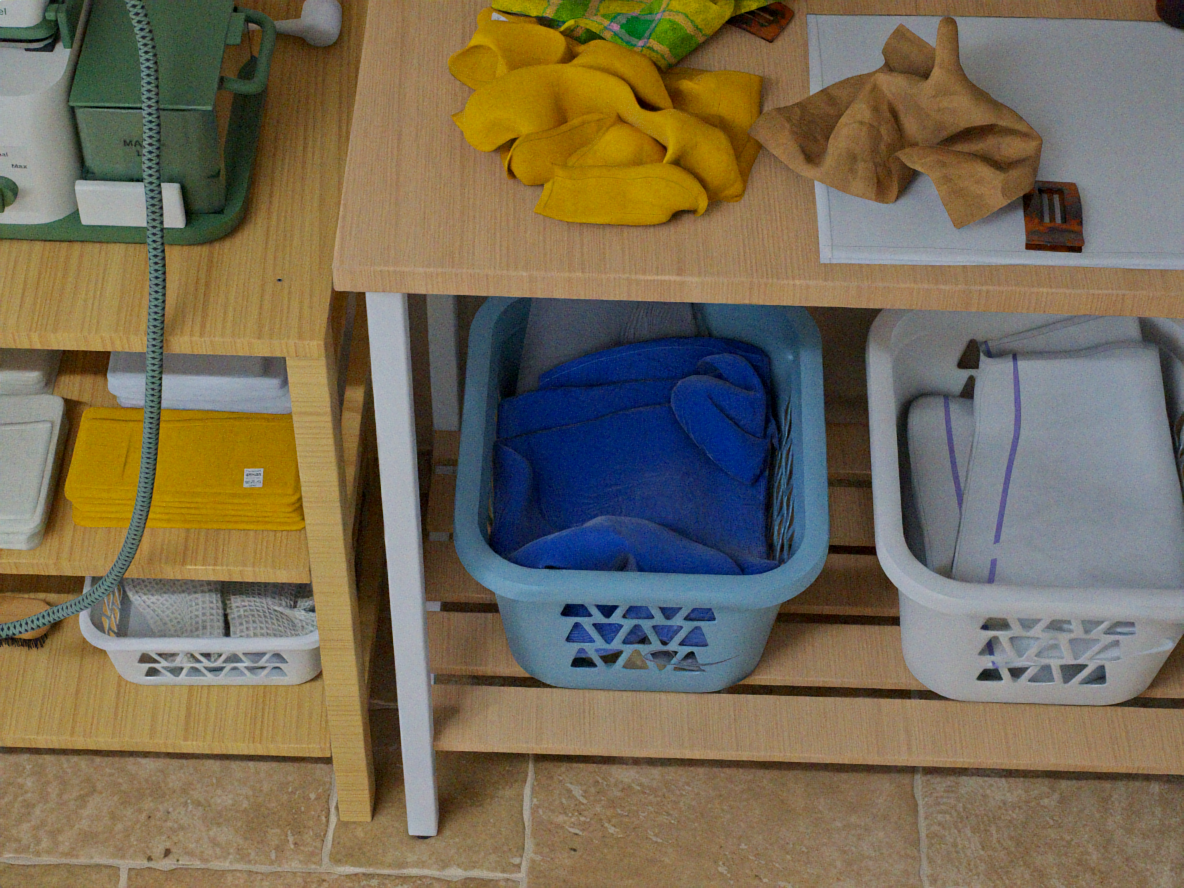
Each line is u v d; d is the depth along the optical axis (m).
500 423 2.518
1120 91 2.066
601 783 2.654
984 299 1.926
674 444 2.572
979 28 2.116
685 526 2.485
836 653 2.569
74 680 2.558
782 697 2.532
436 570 2.630
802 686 2.741
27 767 2.653
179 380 2.389
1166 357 2.583
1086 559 2.457
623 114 1.969
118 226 2.098
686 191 1.933
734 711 2.519
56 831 2.603
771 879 2.581
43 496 2.293
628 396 2.573
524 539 2.451
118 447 2.327
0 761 2.658
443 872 2.581
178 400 2.408
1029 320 2.583
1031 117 2.043
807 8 2.131
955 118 1.960
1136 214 1.970
